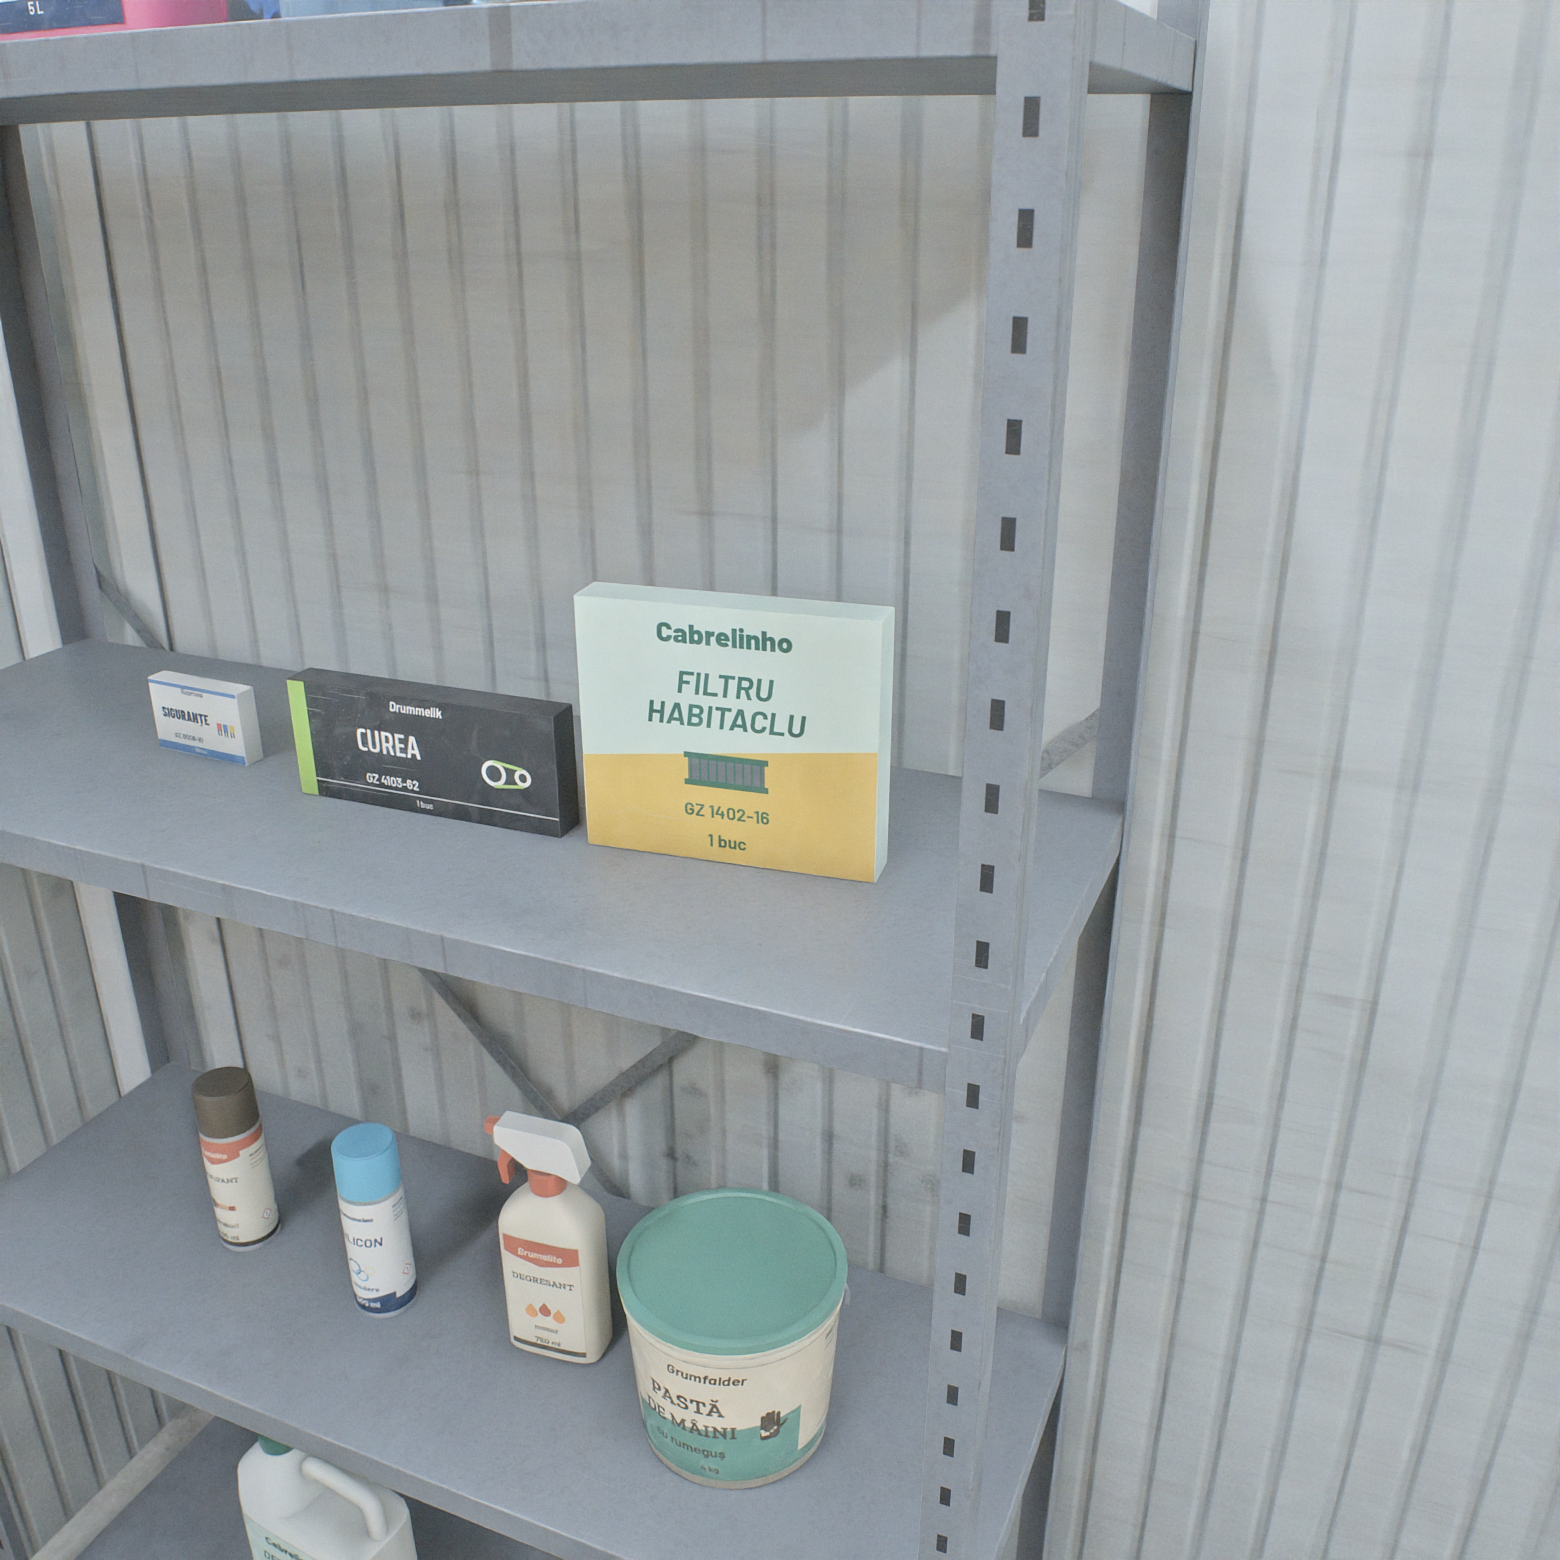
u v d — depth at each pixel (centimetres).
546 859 112.9
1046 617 78.4
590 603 107.1
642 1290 124.8
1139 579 115.3
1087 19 66.9
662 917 104.4
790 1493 127.4
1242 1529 151.1
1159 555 117.2
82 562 161.6
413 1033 172.9
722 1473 126.3
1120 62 76.0
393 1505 169.7
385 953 105.2
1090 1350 150.1
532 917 104.4
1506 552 106.7
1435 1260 130.5
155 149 141.1
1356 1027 125.3
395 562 148.1
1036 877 110.0
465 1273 153.0
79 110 113.3
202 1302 148.6
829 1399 137.3
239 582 157.5
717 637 105.1
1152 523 113.3
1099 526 118.3
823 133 115.3
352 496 147.1
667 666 107.2
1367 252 103.1
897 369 120.1
